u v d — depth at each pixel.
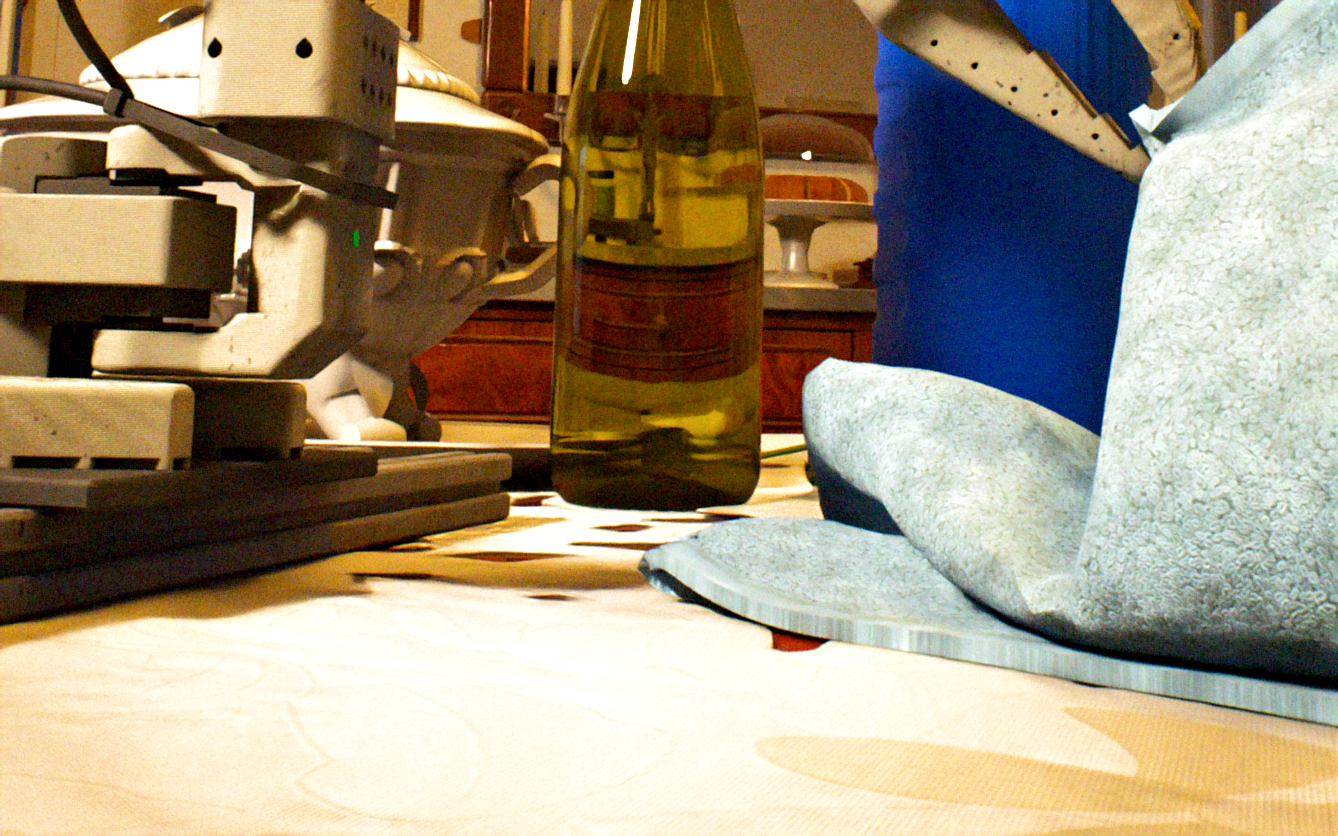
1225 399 0.330
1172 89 0.432
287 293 0.440
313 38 0.438
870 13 0.444
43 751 0.261
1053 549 0.382
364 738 0.276
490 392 2.425
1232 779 0.265
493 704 0.305
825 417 0.460
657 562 0.429
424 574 0.482
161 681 0.317
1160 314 0.357
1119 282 0.551
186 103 0.782
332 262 0.437
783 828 0.230
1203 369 0.338
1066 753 0.280
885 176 0.581
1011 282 0.545
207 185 0.791
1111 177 0.555
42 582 0.383
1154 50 0.432
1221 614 0.317
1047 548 0.382
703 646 0.371
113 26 2.866
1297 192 0.355
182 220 0.446
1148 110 0.433
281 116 0.436
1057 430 0.441
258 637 0.366
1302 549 0.307
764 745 0.279
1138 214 0.390
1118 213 0.554
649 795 0.246
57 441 0.411
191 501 0.438
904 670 0.350
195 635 0.366
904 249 0.565
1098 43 0.559
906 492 0.410
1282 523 0.311
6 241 0.449
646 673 0.338
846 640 0.382
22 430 0.410
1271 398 0.324
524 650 0.360
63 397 0.413
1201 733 0.298
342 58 0.439
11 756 0.257
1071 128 0.438
